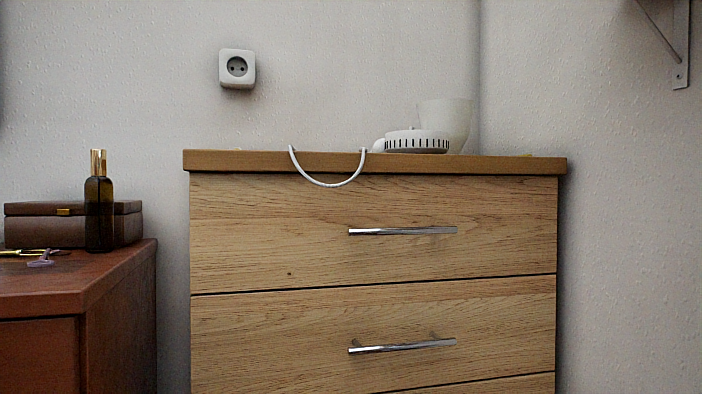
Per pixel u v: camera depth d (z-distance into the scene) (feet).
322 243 2.127
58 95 2.633
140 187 2.766
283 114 2.987
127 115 2.735
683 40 1.841
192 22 2.819
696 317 1.810
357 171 2.011
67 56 2.640
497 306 2.393
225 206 2.004
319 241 2.123
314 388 2.137
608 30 2.222
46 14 2.606
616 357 2.188
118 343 1.866
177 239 2.831
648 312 2.018
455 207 2.309
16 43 2.570
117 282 1.804
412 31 3.216
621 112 2.151
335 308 2.153
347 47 3.091
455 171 2.249
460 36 3.318
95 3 2.671
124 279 1.978
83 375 1.472
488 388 2.392
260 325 2.060
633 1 1.778
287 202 2.077
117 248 2.314
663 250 1.946
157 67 2.772
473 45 3.349
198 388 1.995
